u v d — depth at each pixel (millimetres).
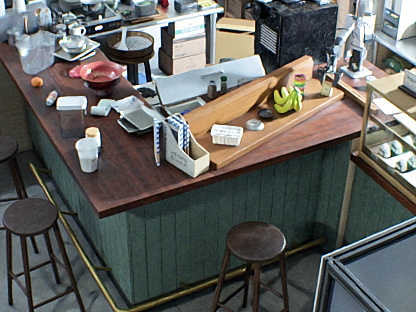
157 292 4401
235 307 4484
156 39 6701
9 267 4244
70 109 3960
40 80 4530
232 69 4643
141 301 4380
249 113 4238
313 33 4984
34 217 3980
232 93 4153
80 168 3844
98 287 4603
